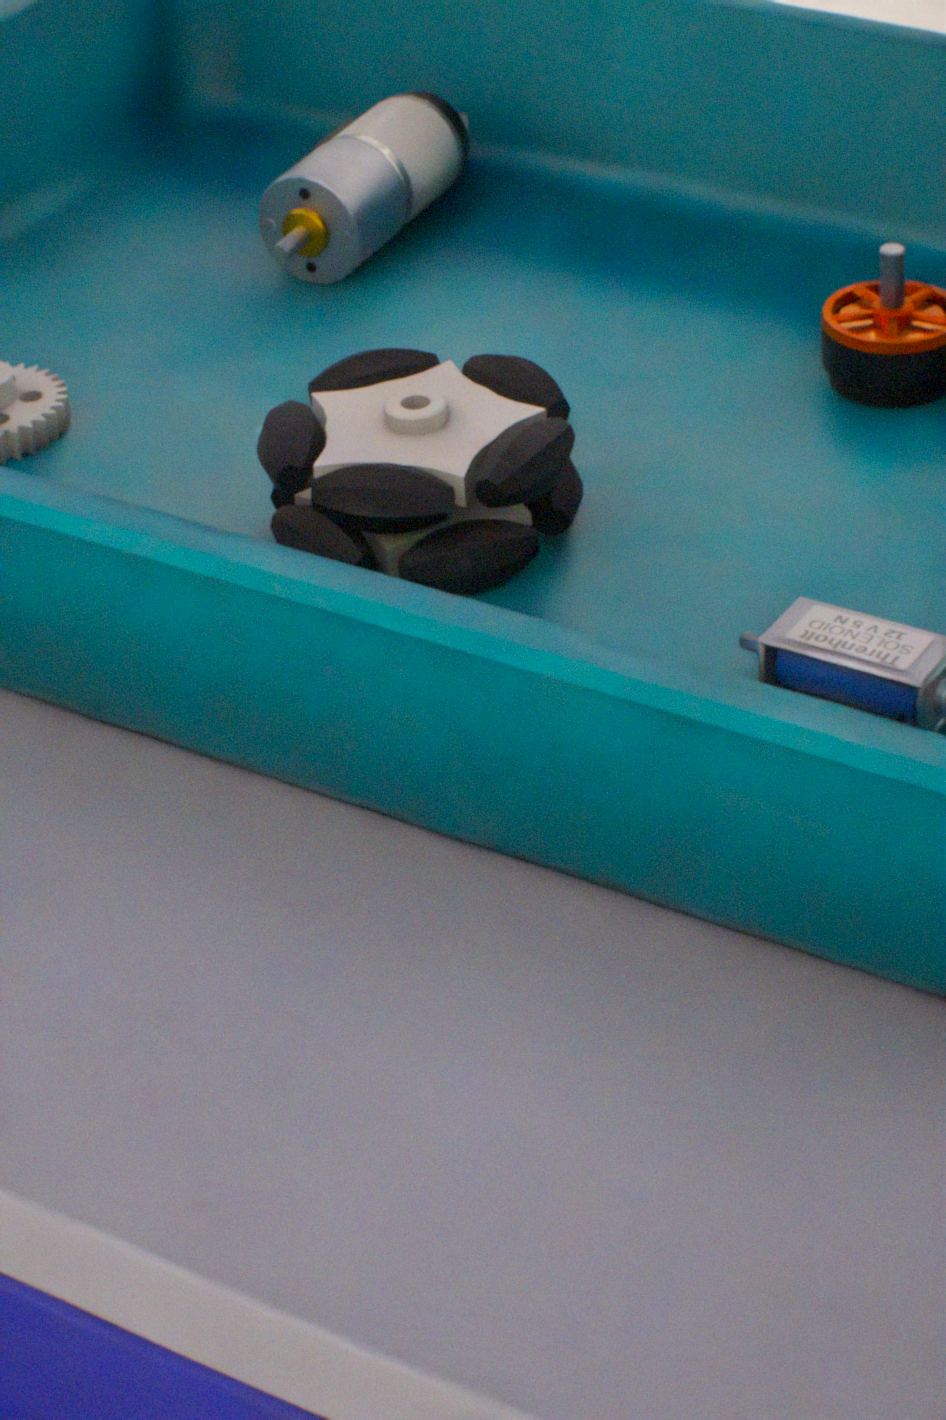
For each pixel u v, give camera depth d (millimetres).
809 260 658
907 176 651
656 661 448
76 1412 458
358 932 483
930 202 651
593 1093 448
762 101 663
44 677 532
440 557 547
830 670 511
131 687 520
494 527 551
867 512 570
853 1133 437
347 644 483
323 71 725
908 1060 449
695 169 680
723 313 639
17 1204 438
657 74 675
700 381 615
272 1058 460
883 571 553
